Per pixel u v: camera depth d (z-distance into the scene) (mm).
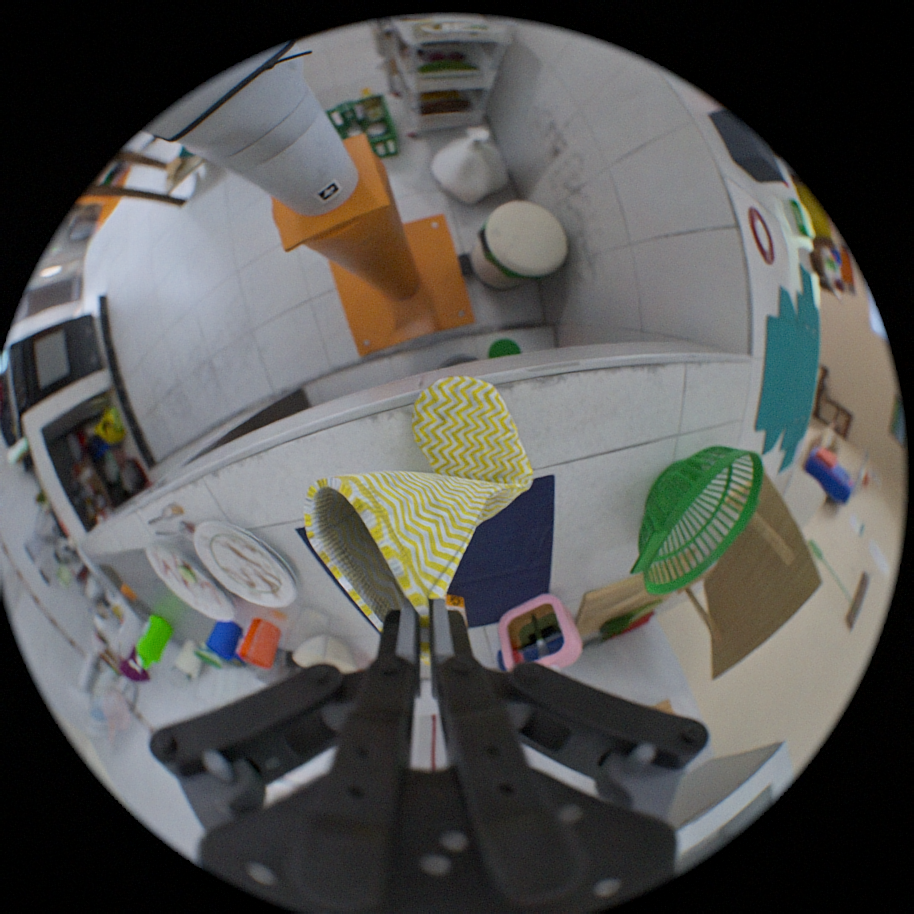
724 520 371
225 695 534
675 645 465
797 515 412
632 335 493
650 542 211
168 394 949
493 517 306
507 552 339
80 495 580
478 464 261
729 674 295
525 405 239
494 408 232
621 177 226
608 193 294
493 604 406
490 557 342
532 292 905
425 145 506
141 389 880
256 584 346
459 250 809
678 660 425
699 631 455
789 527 182
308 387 975
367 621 423
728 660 258
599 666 520
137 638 558
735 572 347
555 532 328
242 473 258
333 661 482
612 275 461
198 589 359
